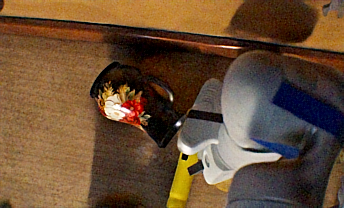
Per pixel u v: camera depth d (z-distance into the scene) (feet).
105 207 2.566
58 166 2.668
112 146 2.660
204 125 1.680
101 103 2.463
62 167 2.663
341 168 2.454
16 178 2.680
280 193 0.968
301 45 2.384
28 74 2.862
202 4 2.164
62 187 2.629
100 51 2.840
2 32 2.951
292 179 0.985
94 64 2.820
